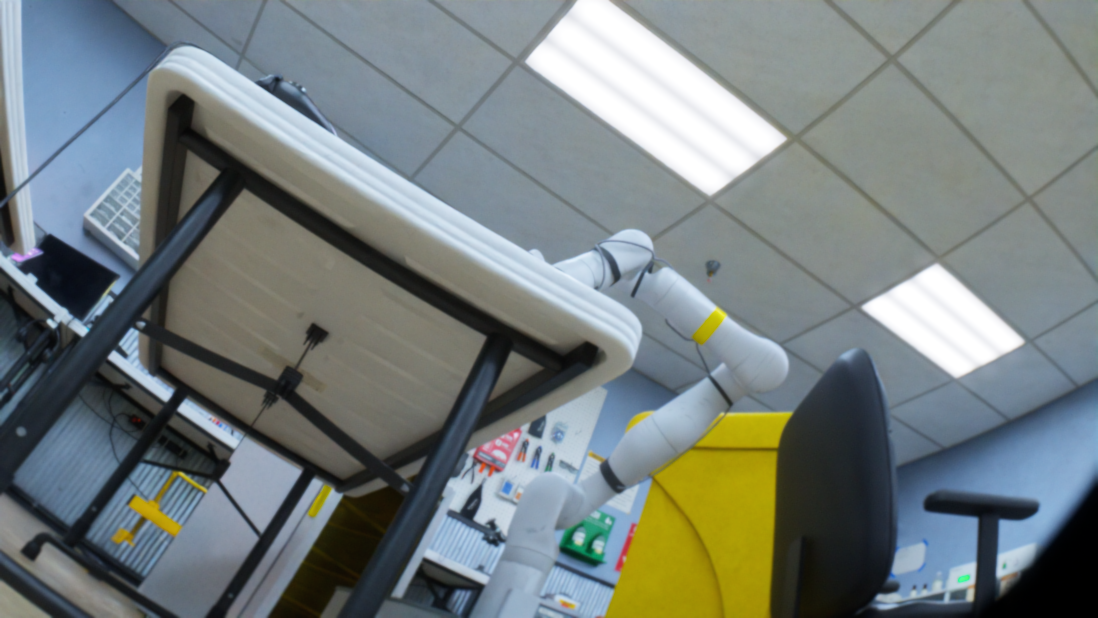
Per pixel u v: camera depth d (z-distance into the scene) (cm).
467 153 397.9
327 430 67.0
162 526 197.1
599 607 323.2
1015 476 285.9
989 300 290.4
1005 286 281.2
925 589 274.3
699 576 146.4
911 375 343.9
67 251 334.5
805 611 89.3
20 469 270.5
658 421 104.4
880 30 256.0
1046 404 302.3
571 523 102.2
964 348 314.0
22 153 119.0
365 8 372.1
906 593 292.7
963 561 271.9
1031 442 293.3
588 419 410.7
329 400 114.3
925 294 309.0
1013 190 255.6
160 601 144.5
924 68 253.5
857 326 342.6
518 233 417.5
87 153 399.0
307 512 159.1
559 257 414.3
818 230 321.1
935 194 278.6
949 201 276.4
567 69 337.3
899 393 356.5
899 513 359.8
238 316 109.2
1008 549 245.4
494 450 371.8
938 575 274.3
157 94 78.6
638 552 162.0
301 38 405.3
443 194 426.4
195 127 81.8
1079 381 281.4
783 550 110.4
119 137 414.6
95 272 325.1
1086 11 202.5
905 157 277.7
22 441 50.7
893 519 81.9
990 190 262.2
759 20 280.3
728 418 186.3
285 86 78.5
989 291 287.8
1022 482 276.4
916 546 319.9
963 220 277.1
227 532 162.1
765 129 305.6
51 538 111.3
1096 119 217.6
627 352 68.6
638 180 355.4
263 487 173.7
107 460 293.5
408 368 93.9
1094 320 258.5
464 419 66.0
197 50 77.4
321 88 421.1
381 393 102.3
